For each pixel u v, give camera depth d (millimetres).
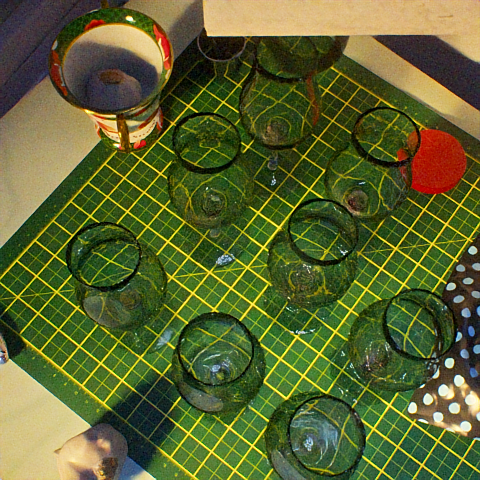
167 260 656
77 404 612
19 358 624
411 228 669
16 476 594
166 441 603
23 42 745
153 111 637
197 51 730
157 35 608
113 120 614
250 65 725
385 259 659
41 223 666
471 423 583
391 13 336
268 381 621
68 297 643
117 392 616
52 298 643
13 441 603
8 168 687
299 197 678
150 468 596
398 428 609
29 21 734
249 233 666
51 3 750
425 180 670
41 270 651
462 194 681
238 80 719
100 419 608
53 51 597
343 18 337
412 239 666
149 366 624
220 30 342
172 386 618
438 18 338
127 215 670
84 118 706
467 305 617
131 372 622
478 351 601
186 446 602
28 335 631
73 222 667
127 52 647
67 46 608
